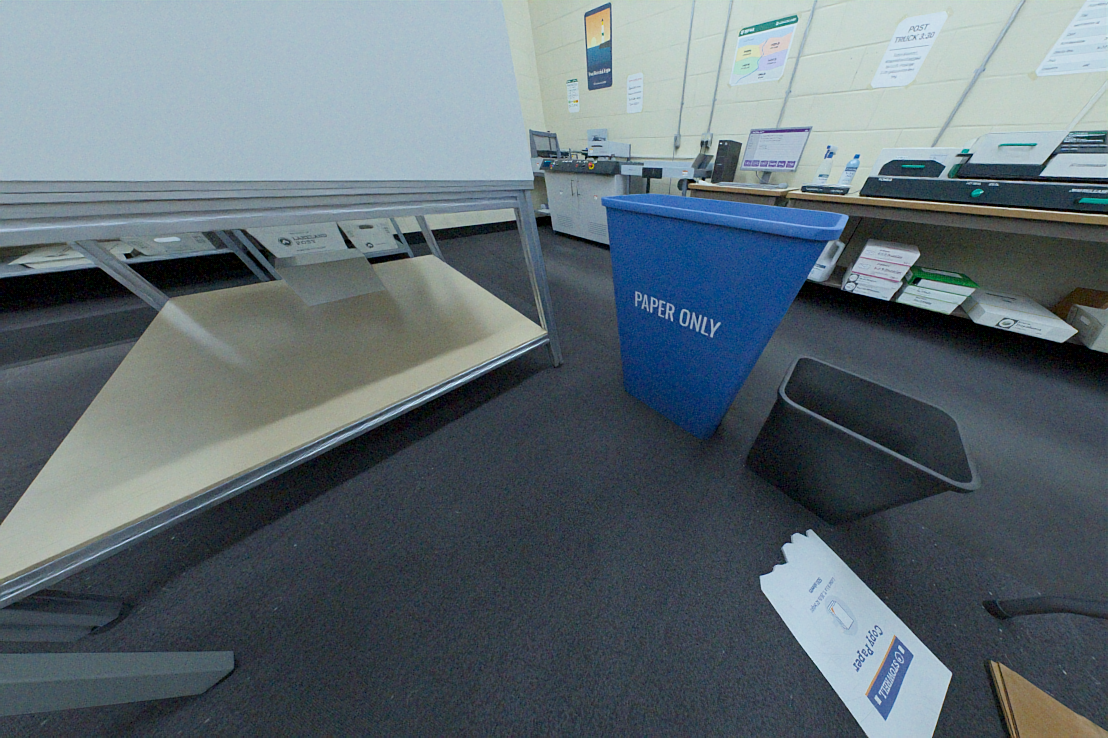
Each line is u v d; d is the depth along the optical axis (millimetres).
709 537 663
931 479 450
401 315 1103
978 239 1562
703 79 2074
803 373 751
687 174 1990
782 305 484
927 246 1710
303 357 850
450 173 584
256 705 432
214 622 507
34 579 414
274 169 413
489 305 1213
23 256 1326
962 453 488
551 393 1065
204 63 340
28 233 311
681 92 2214
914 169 1282
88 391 969
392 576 577
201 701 432
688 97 2198
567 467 805
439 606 541
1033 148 1053
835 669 483
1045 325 1142
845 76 1604
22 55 270
